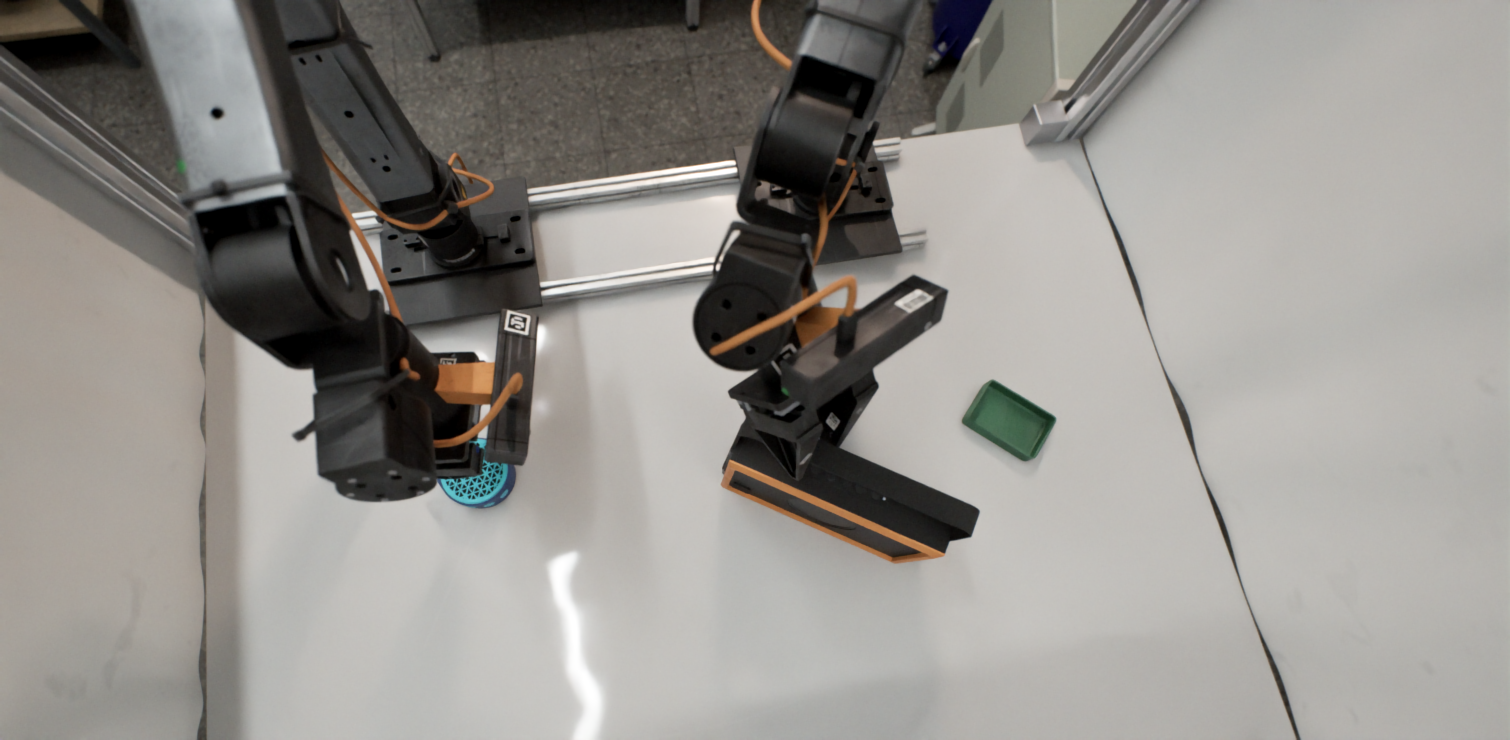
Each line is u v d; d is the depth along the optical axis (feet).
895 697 2.078
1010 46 4.128
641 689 2.071
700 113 5.516
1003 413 2.295
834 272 2.424
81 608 1.679
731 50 5.672
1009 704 2.078
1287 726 2.076
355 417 1.110
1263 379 2.008
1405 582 1.691
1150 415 2.313
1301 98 1.754
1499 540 1.491
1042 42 3.706
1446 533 1.592
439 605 2.122
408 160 1.690
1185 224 2.184
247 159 0.932
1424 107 1.498
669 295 2.392
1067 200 2.512
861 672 2.094
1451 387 1.532
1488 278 1.436
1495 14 1.353
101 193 1.992
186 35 0.912
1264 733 2.070
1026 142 2.554
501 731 2.036
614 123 5.480
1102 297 2.418
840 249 2.350
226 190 0.922
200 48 0.916
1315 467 1.875
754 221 1.173
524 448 1.366
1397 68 1.533
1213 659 2.121
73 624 1.653
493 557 2.160
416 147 1.720
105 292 1.935
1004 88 4.158
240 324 0.983
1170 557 2.196
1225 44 1.934
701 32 5.712
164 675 1.927
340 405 1.118
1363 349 1.715
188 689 1.999
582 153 5.407
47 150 1.782
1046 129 2.483
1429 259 1.527
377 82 1.499
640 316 2.371
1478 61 1.393
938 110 5.413
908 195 2.506
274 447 2.235
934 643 2.119
